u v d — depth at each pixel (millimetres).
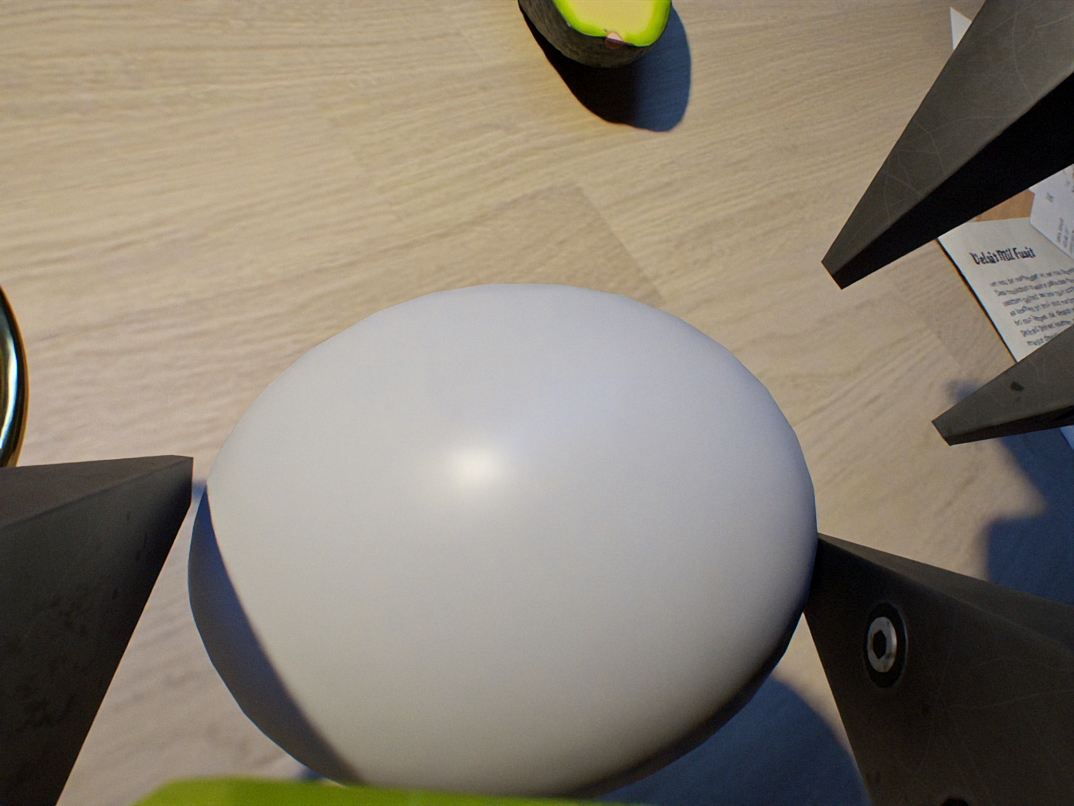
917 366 338
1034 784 68
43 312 201
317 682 90
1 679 62
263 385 216
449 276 259
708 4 406
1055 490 338
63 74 235
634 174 320
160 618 181
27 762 69
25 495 71
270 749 178
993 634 76
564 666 85
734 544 89
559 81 328
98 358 202
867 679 95
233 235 234
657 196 320
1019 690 72
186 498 106
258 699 97
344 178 260
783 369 303
